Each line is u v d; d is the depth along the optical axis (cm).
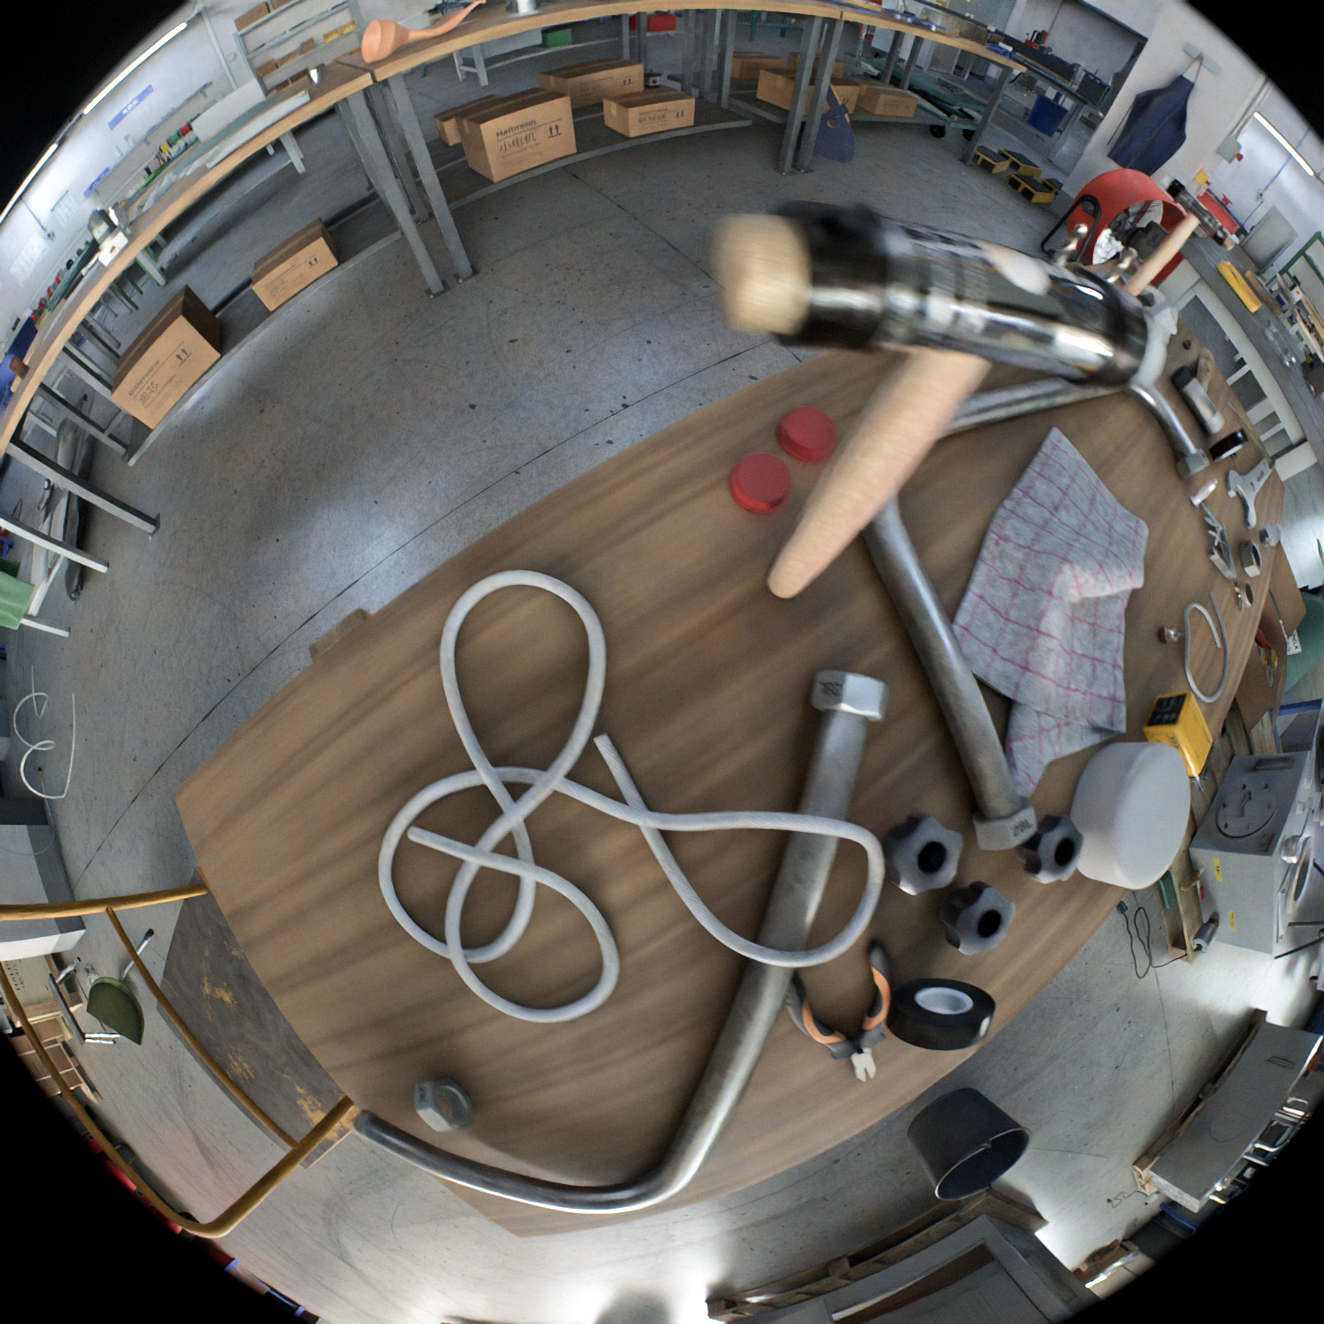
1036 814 28.4
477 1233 56.5
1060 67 124.4
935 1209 61.2
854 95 129.3
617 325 121.2
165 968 56.4
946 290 7.0
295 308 125.6
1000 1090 77.0
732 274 7.4
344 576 103.5
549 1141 21.6
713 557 31.5
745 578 31.3
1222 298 37.3
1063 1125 68.8
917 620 28.5
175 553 103.1
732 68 143.7
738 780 28.6
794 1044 24.6
